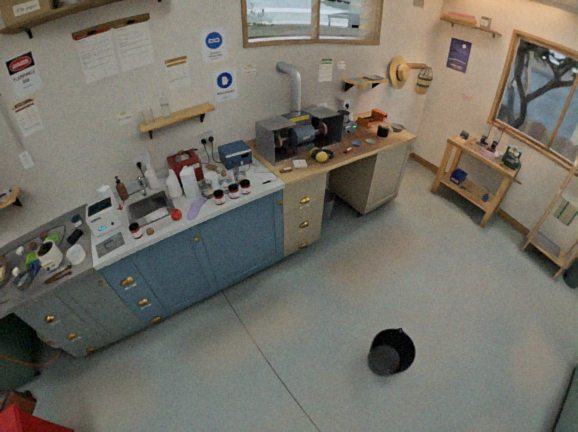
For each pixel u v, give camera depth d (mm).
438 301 2052
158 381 1558
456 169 3252
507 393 1363
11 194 1068
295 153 2034
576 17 1129
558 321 1715
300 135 1931
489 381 1468
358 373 1655
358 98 2490
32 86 907
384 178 2566
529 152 2234
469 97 2623
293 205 1977
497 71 2151
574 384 1141
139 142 1557
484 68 2269
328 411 1464
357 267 2354
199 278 1849
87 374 1495
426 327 1883
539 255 2365
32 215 1281
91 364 1562
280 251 2228
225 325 1936
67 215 1457
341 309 2047
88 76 1098
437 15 2311
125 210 1548
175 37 1275
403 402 1467
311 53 1884
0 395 1141
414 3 2031
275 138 1911
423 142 3552
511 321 1816
